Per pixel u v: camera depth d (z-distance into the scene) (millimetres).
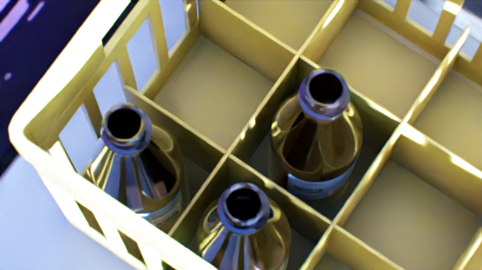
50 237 1116
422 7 1162
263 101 1029
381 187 1119
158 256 933
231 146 1020
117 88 1145
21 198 1123
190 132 1027
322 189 1038
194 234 1103
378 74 1142
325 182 1016
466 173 1033
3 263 1111
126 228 877
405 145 1066
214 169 1016
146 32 1157
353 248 1029
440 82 1123
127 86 1032
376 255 1002
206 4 1066
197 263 848
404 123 1025
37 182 1127
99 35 900
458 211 1114
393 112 1134
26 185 1126
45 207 1122
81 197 881
